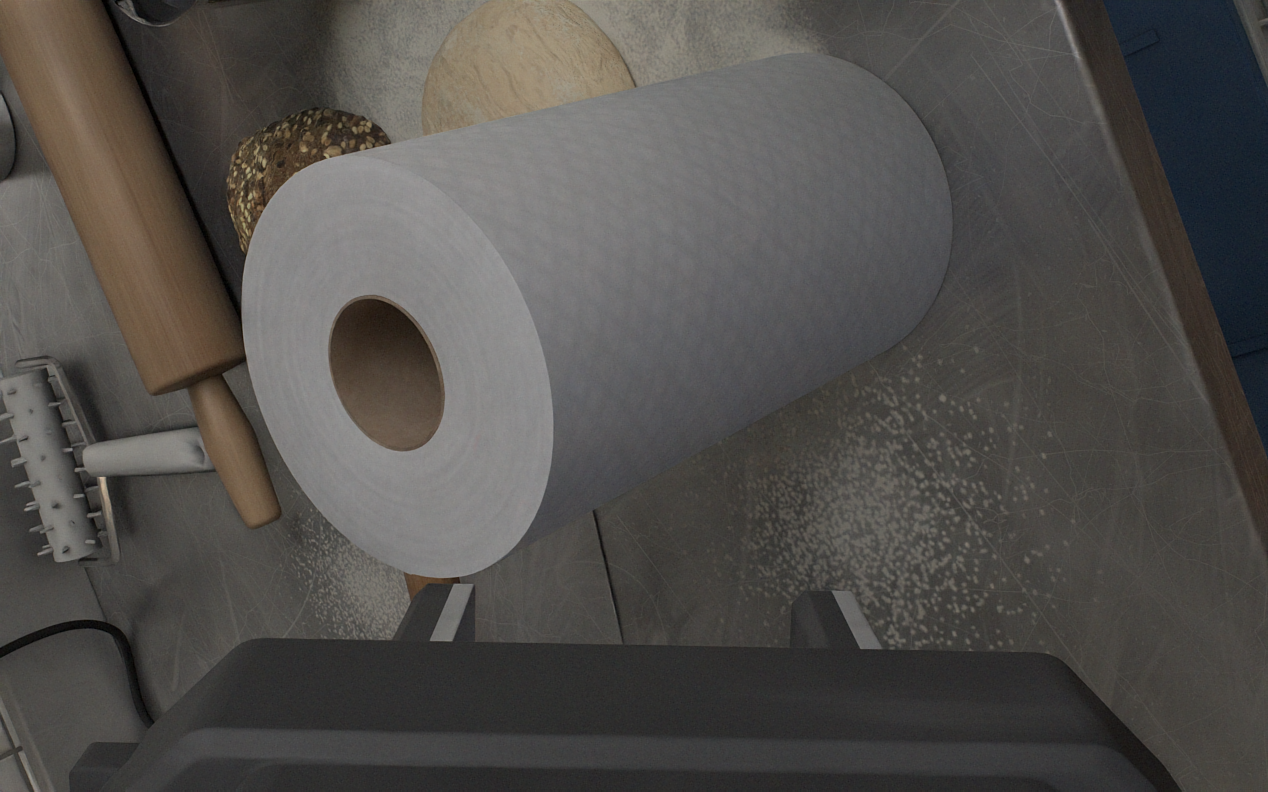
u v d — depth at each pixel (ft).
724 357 1.527
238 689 0.524
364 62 2.417
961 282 1.898
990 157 1.827
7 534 3.298
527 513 1.380
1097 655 1.934
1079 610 1.931
